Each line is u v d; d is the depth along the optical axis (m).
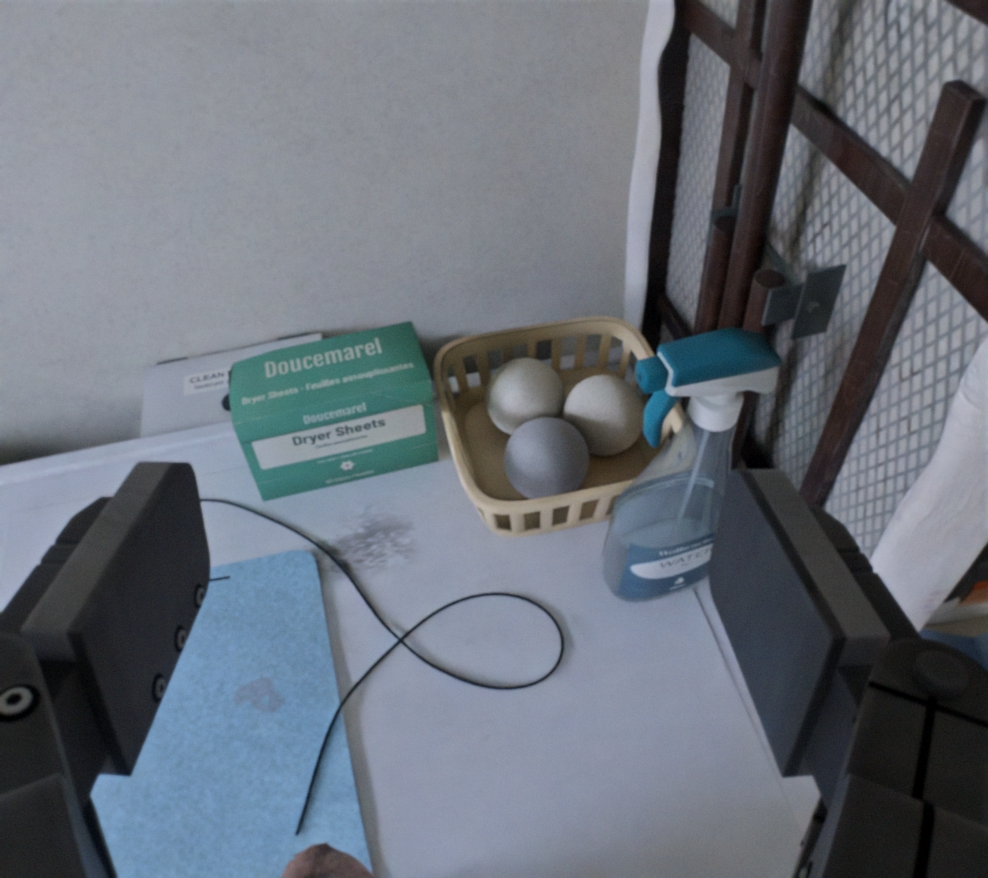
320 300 0.851
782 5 0.392
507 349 0.760
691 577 0.623
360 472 0.715
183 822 0.515
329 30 0.636
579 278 0.925
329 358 0.672
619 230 0.885
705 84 0.617
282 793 0.532
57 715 0.069
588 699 0.585
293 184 0.738
